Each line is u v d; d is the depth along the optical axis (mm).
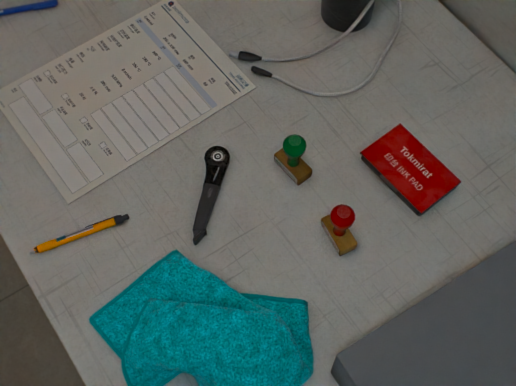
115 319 825
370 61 1019
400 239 886
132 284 846
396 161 920
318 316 837
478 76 1009
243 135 955
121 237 881
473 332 759
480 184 925
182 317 784
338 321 835
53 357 1588
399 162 920
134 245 876
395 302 847
